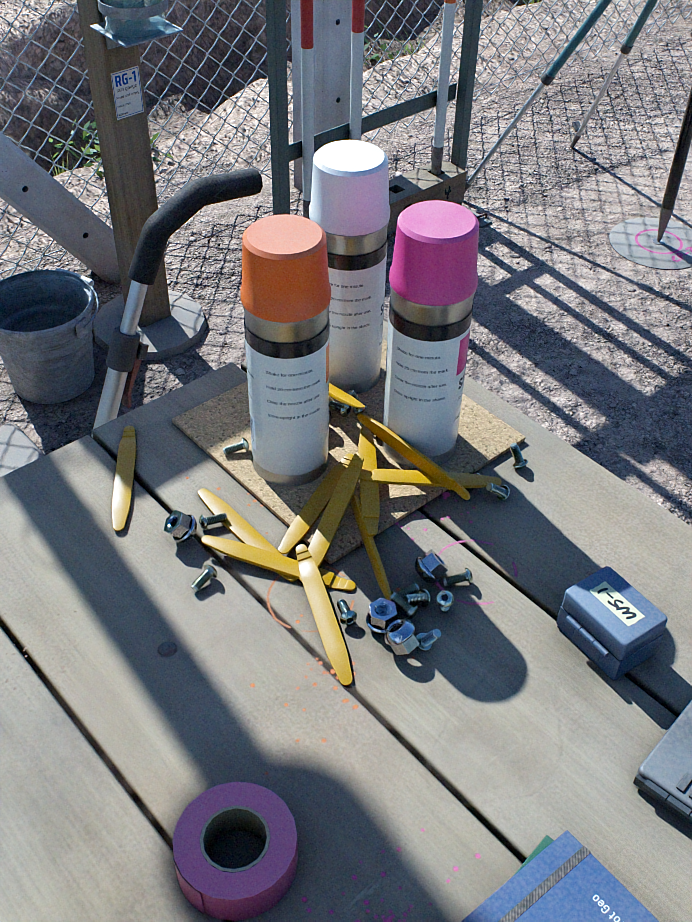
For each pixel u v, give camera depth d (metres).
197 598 0.779
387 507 0.845
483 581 0.796
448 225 0.745
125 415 0.932
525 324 2.374
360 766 0.679
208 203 1.153
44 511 0.843
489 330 2.354
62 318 2.204
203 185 1.140
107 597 0.779
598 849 0.640
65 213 2.269
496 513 0.849
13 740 0.689
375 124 2.415
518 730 0.700
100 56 1.878
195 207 1.139
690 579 0.801
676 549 0.823
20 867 0.626
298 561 0.794
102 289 2.451
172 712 0.707
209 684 0.724
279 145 2.211
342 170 0.803
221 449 0.893
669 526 0.842
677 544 0.827
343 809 0.657
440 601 0.754
